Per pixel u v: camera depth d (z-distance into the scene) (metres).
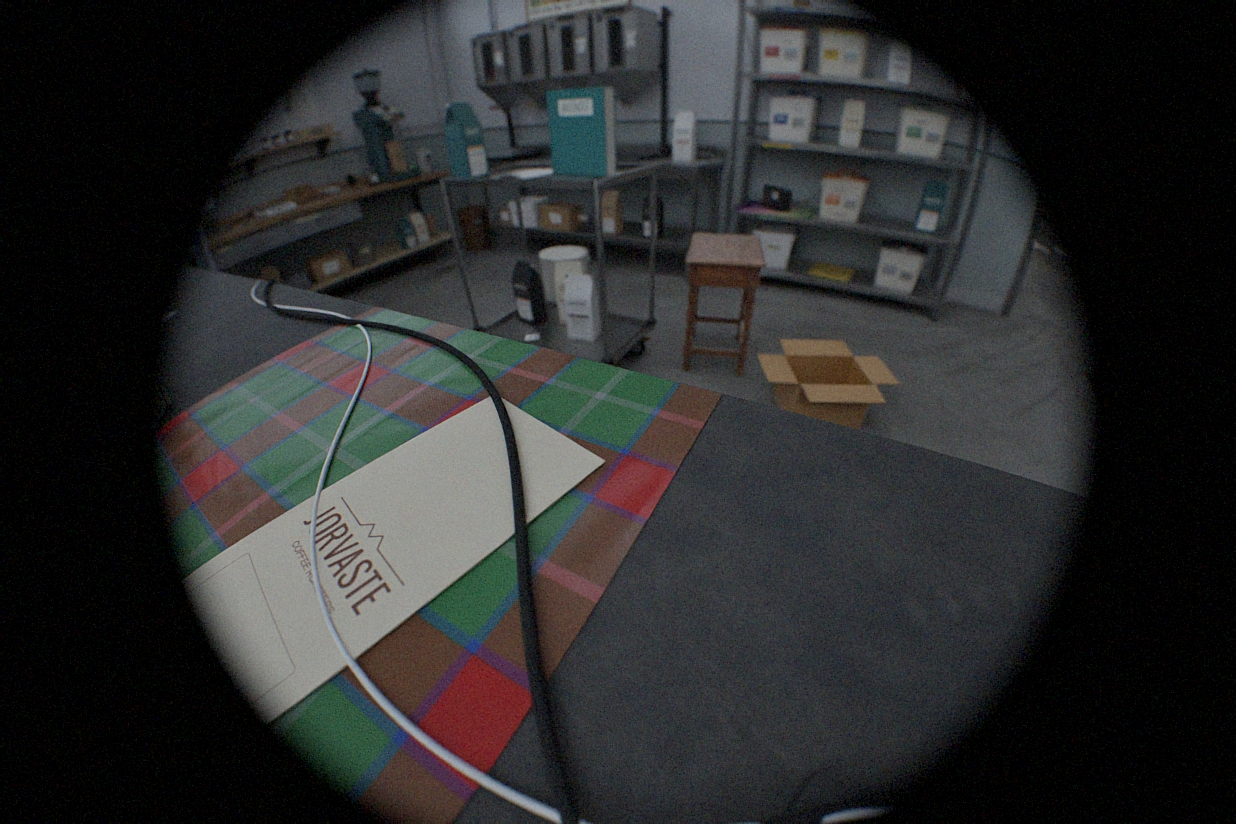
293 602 0.174
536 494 0.228
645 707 0.146
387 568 0.191
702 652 0.162
